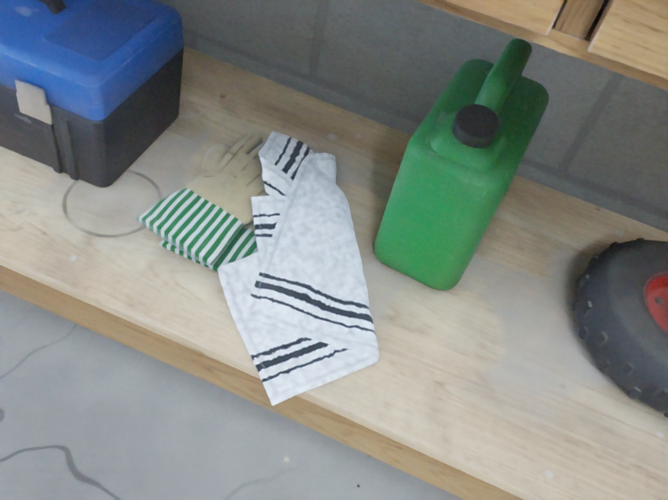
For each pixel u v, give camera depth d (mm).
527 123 801
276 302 793
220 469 900
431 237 806
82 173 878
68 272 795
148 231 856
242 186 893
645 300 827
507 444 746
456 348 820
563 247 972
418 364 795
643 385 773
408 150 751
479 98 758
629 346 779
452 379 789
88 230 841
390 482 929
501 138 748
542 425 770
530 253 952
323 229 867
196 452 909
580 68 958
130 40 820
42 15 822
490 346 831
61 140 843
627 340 781
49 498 839
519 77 857
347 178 989
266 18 1093
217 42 1164
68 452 880
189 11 1140
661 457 770
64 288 787
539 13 356
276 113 1061
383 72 1079
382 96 1111
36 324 994
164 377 973
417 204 782
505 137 756
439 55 1023
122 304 778
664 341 779
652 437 786
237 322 784
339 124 1071
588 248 980
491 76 754
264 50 1137
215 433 931
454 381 788
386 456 786
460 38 993
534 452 746
